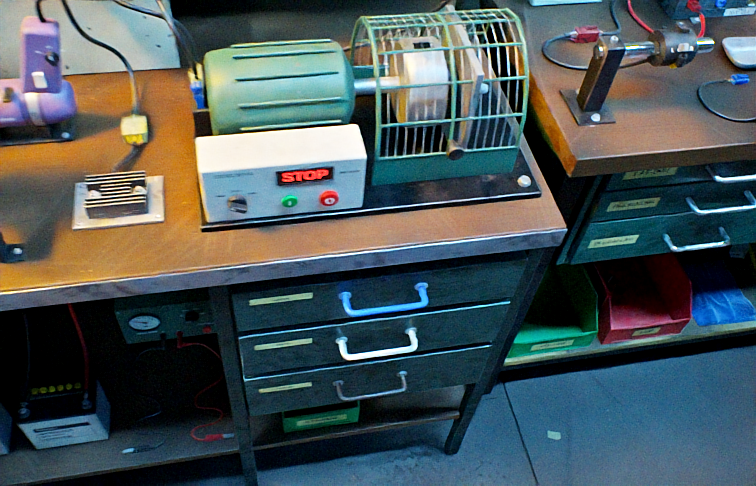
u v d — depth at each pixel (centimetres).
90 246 89.8
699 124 108.8
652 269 178.3
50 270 87.1
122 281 87.6
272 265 90.8
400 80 95.9
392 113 107.2
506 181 99.8
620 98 111.6
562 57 117.3
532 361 164.9
